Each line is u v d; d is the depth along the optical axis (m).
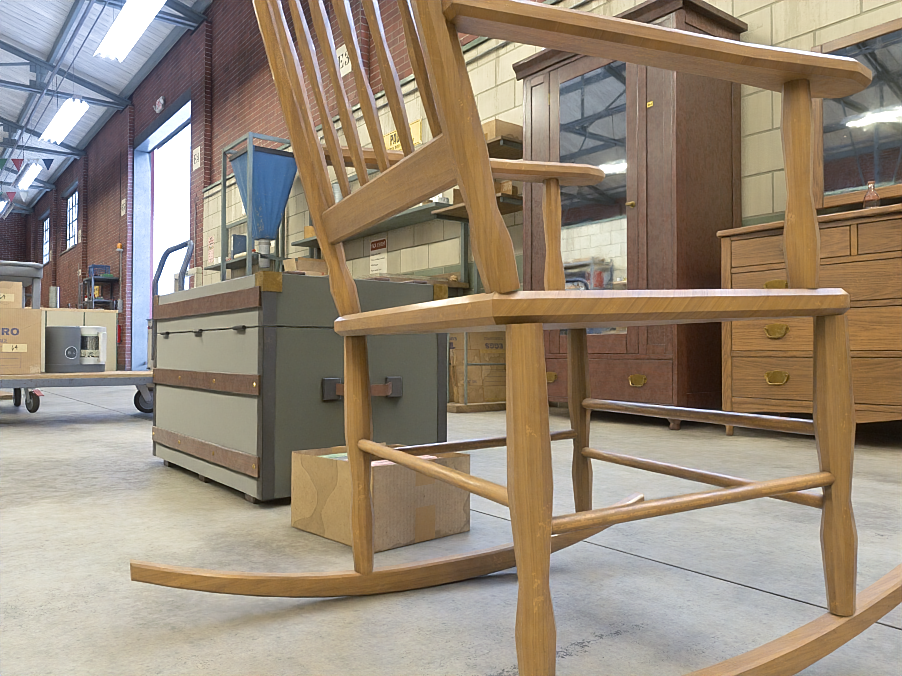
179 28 10.838
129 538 1.314
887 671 0.769
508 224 4.922
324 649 0.823
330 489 1.305
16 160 16.511
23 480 1.908
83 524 1.420
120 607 0.957
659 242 3.257
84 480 1.910
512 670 0.769
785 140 0.739
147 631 0.875
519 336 0.581
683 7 3.238
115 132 14.789
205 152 10.053
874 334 2.543
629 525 1.421
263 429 1.550
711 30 3.373
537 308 0.599
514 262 0.594
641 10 3.304
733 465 2.190
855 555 0.747
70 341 3.615
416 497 1.281
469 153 0.577
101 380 3.439
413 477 1.277
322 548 1.249
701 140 3.319
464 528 1.364
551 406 4.574
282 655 0.806
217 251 9.533
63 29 11.713
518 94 4.860
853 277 2.602
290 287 1.595
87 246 16.920
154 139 12.848
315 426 1.628
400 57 6.231
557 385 3.745
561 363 3.724
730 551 1.235
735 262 2.974
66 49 10.852
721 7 3.651
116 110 14.739
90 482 1.881
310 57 0.851
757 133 3.489
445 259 5.493
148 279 13.641
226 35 9.660
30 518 1.471
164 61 12.004
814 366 0.764
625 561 1.174
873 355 2.545
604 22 0.610
